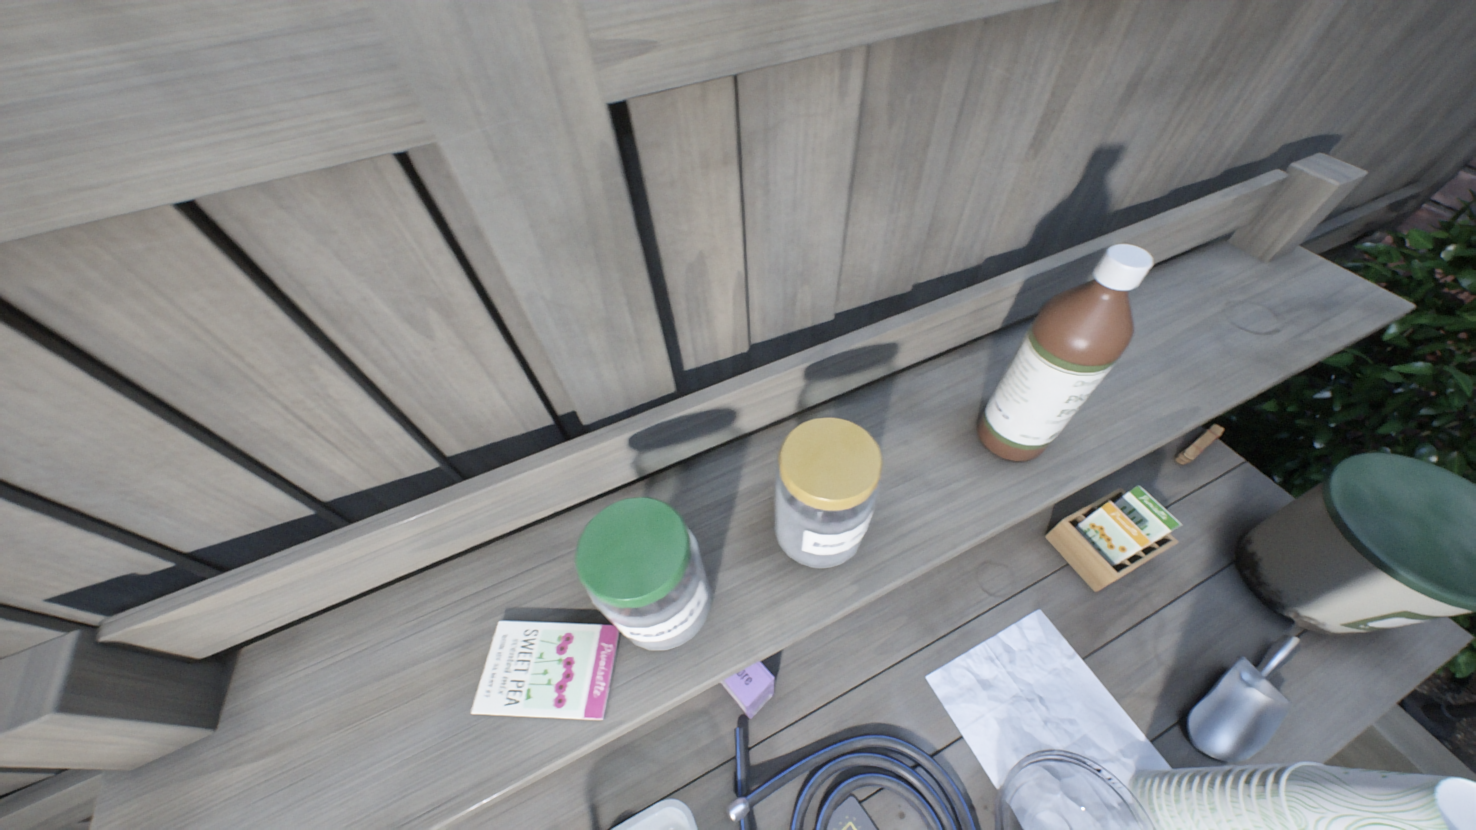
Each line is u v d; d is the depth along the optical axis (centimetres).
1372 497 62.7
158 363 29.2
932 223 49.9
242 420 33.8
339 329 32.4
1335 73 62.2
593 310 36.1
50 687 31.7
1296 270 68.0
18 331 24.9
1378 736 103.7
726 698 68.8
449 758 38.2
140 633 35.4
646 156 32.7
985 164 46.6
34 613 37.8
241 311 28.5
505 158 26.7
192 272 26.3
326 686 41.5
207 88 20.4
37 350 25.7
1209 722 65.1
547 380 43.0
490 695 40.3
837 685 69.3
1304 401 110.2
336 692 41.2
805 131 36.2
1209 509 82.8
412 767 38.0
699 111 31.7
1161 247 62.3
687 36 26.4
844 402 57.2
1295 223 64.9
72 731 32.5
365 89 22.4
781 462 37.9
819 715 67.3
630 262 34.6
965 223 51.4
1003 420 48.6
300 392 33.6
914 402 56.9
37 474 30.7
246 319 28.9
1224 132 60.4
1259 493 84.2
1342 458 102.3
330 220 27.6
